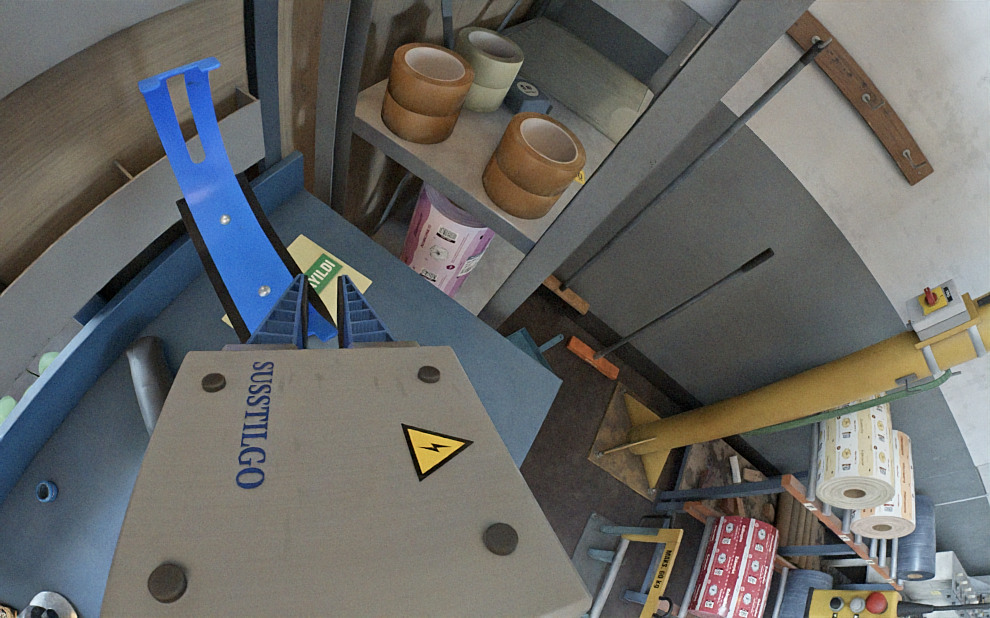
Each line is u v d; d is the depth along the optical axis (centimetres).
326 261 49.1
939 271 77.8
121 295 31.1
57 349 96.9
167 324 38.0
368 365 10.2
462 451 8.2
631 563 150.7
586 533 148.7
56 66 13.1
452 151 50.9
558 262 44.4
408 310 51.1
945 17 39.9
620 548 132.5
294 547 5.3
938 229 71.4
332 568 5.2
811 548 137.9
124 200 22.4
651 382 194.8
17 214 15.8
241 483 6.0
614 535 152.7
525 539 6.5
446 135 50.3
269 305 18.8
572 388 175.8
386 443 7.9
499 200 48.5
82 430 29.5
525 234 49.4
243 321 18.1
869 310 102.0
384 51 55.7
